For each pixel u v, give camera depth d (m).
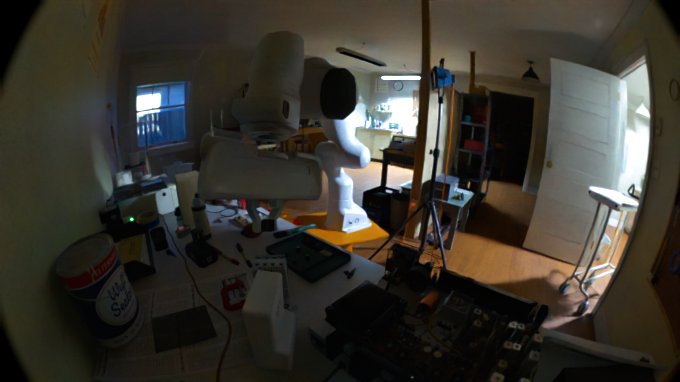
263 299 0.299
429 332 0.347
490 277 1.706
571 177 1.628
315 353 0.370
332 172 1.039
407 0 1.763
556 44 1.613
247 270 0.587
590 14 0.710
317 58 0.579
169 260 0.569
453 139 2.648
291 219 2.501
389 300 0.375
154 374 0.237
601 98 1.175
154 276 0.488
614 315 0.710
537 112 3.706
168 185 0.983
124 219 0.674
